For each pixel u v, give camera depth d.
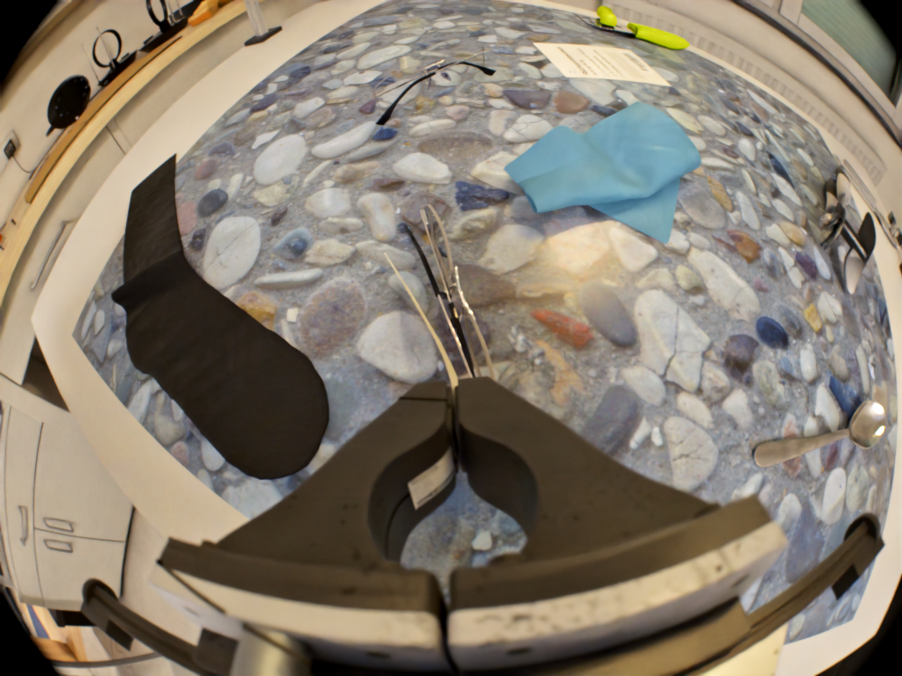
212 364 0.206
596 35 0.385
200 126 0.342
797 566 0.130
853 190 0.278
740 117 0.310
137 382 0.206
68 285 0.261
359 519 0.056
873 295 0.206
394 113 0.297
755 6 0.460
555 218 0.239
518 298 0.216
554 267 0.224
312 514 0.057
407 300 0.219
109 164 0.390
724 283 0.215
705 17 0.578
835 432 0.155
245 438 0.187
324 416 0.192
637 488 0.054
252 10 0.399
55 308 0.251
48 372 0.632
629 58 0.352
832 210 0.228
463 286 0.221
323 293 0.224
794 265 0.221
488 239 0.234
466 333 0.209
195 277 0.234
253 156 0.291
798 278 0.216
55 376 0.212
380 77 0.332
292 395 0.197
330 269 0.231
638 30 0.373
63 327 0.236
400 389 0.198
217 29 0.449
